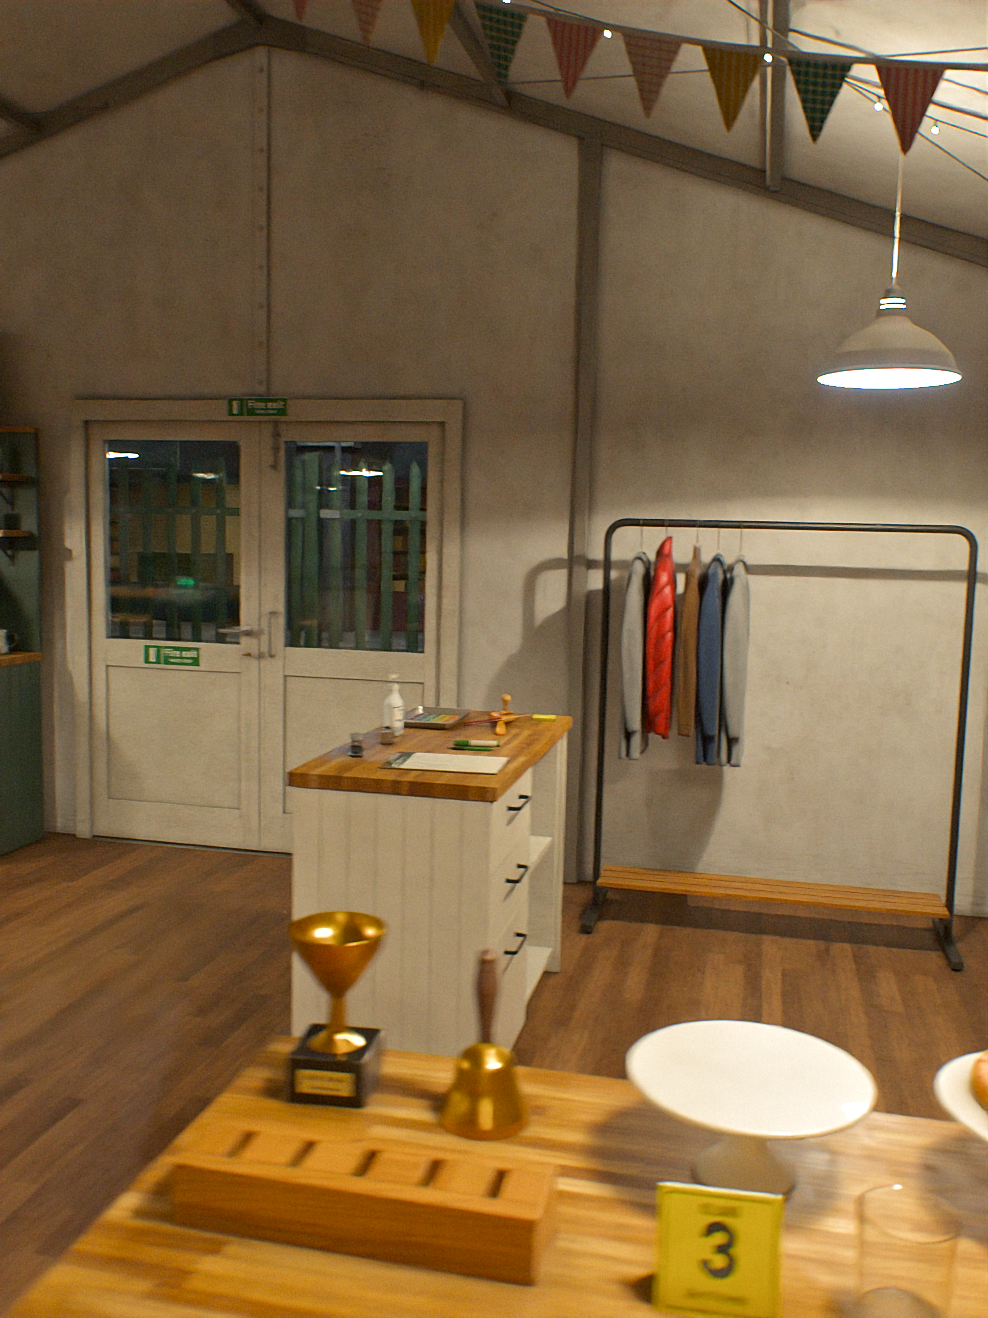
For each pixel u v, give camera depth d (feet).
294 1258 3.304
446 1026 9.722
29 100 16.910
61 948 13.700
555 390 16.209
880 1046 11.592
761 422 15.630
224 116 16.900
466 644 16.875
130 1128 9.683
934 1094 10.616
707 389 15.741
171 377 17.492
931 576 15.346
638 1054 3.863
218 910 15.176
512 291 16.216
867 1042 11.676
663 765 16.402
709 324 15.642
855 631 15.632
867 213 14.968
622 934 14.639
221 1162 3.425
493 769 10.001
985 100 10.614
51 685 18.477
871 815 15.832
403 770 9.929
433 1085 4.349
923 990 13.058
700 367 15.730
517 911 10.726
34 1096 10.179
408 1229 3.272
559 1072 4.477
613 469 16.133
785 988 13.019
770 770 16.059
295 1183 3.339
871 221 14.966
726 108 9.613
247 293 17.098
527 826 11.011
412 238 16.437
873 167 13.542
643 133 15.482
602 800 15.211
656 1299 3.122
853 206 14.997
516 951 10.208
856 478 15.426
